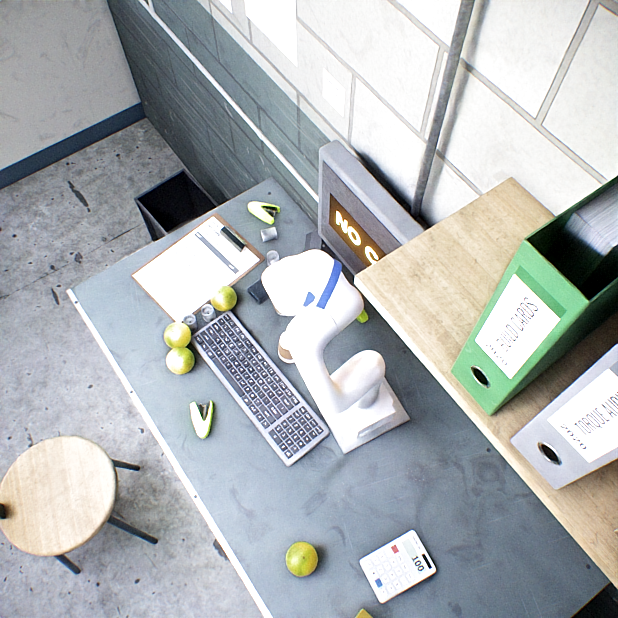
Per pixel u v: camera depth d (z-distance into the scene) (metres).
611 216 0.556
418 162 1.167
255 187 1.886
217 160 2.347
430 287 0.874
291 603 1.366
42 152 2.796
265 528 1.437
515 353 0.646
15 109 2.561
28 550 1.657
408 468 1.497
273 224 1.823
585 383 0.568
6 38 2.321
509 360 0.665
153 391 1.592
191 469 1.500
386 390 1.498
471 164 1.033
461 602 1.364
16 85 2.484
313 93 1.378
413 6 0.944
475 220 0.925
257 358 1.604
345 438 1.521
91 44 2.545
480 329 0.682
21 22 2.309
